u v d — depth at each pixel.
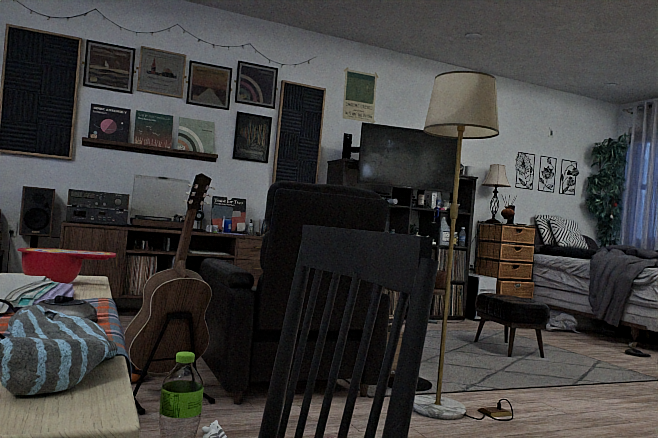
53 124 4.381
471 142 6.103
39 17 4.353
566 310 5.538
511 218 6.116
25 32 4.284
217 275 2.758
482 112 2.564
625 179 6.890
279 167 5.155
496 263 5.811
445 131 2.906
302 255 1.007
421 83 5.817
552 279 5.708
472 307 5.754
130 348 2.416
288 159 5.200
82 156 4.506
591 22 4.521
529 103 6.428
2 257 4.248
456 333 4.804
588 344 4.856
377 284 0.792
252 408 2.506
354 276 0.853
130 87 4.623
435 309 5.508
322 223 2.519
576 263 5.514
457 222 5.803
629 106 6.905
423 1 4.392
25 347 0.389
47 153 4.363
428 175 5.126
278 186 2.474
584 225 6.843
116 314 0.712
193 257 4.834
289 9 4.801
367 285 2.694
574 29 4.699
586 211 6.850
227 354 2.479
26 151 4.311
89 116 4.519
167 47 4.756
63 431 0.341
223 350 2.536
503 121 6.278
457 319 5.586
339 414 2.526
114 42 4.582
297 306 1.000
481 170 6.169
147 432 2.138
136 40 4.652
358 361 0.784
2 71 4.217
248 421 2.343
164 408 0.833
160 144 4.708
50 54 4.355
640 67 5.532
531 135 6.454
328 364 2.711
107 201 4.161
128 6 4.619
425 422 2.518
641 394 3.329
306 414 0.890
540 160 6.508
